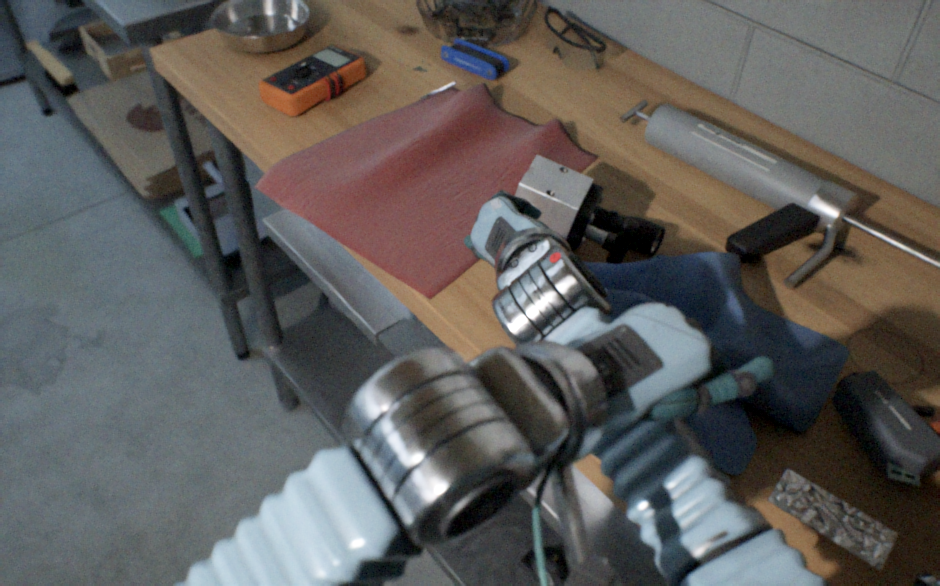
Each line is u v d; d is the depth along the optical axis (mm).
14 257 2196
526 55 1223
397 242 903
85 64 2494
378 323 948
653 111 1114
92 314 2047
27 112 2719
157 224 1956
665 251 902
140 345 1974
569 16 1321
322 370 1643
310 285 2136
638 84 1166
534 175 828
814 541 649
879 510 670
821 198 895
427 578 1555
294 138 1051
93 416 1818
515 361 384
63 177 2460
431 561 1580
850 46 968
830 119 1033
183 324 2027
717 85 1149
